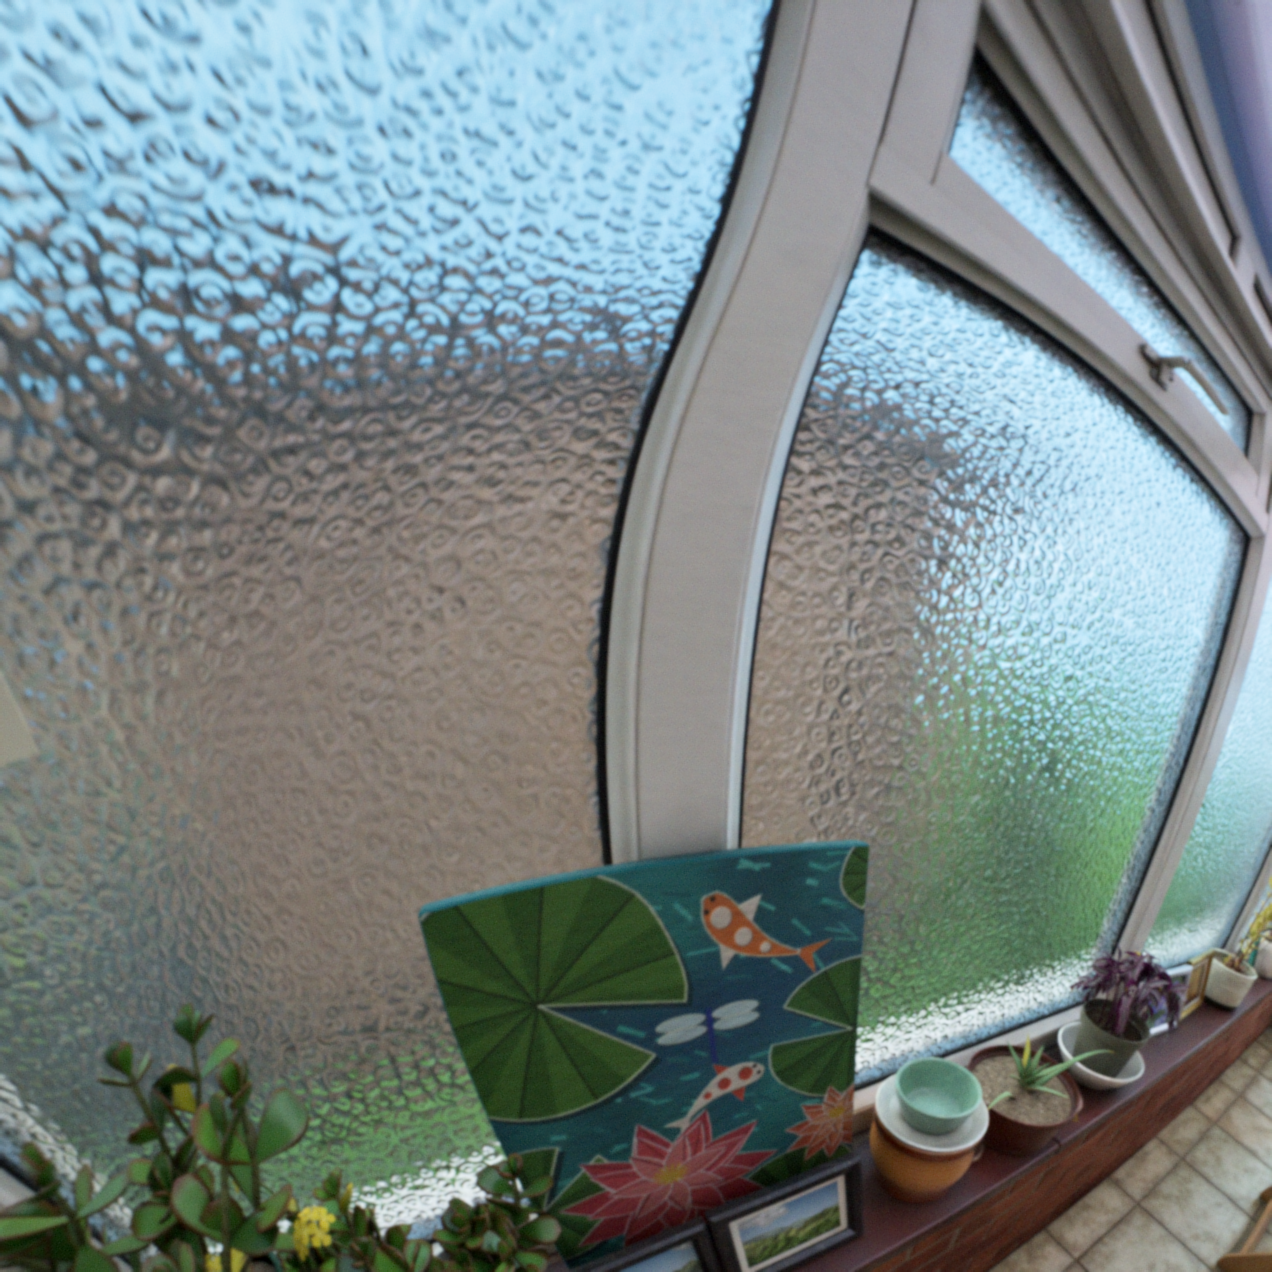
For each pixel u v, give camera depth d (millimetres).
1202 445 273
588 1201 383
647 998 344
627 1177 401
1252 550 455
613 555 186
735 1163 477
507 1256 241
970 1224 826
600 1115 358
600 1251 414
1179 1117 1818
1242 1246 1357
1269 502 384
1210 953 1130
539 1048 303
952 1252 863
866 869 413
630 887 298
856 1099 667
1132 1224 1380
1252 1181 1597
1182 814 756
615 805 289
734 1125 454
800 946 410
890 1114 573
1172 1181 1543
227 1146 76
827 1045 483
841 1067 509
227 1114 84
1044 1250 1270
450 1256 273
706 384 111
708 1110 427
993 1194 667
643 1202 424
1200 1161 1640
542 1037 302
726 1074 422
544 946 277
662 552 192
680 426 131
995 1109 676
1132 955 774
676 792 300
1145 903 863
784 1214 480
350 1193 212
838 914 418
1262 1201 1522
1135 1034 834
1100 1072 839
